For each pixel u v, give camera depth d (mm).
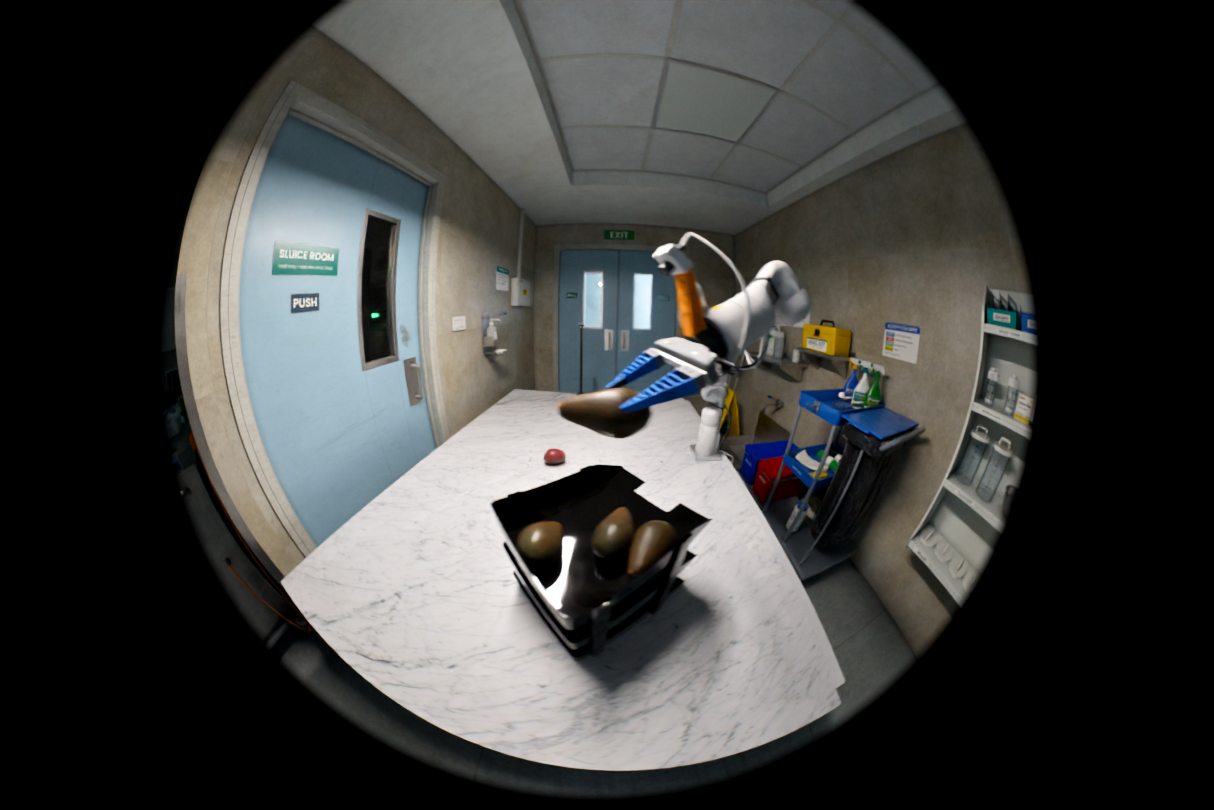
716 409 946
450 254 1243
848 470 649
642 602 289
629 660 235
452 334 1360
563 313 2986
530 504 420
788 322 311
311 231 389
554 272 2881
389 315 915
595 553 324
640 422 283
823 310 1323
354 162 455
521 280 2278
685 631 289
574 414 296
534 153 1263
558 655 245
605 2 242
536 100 761
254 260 184
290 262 334
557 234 2798
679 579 427
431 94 531
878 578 360
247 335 203
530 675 188
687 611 340
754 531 545
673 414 1490
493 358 1959
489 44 352
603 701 142
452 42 280
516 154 1248
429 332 1128
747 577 395
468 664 178
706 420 967
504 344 2176
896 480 549
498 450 1029
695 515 394
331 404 567
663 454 1045
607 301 2933
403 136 600
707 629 282
